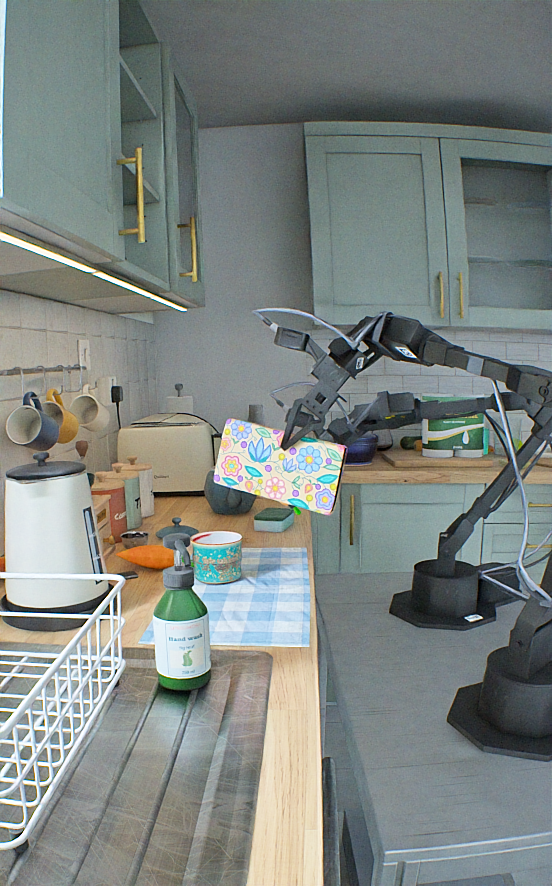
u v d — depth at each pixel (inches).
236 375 106.25
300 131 94.34
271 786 21.52
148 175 57.84
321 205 85.59
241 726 25.38
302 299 101.64
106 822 20.09
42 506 34.98
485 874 23.50
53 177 28.62
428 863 23.42
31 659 32.43
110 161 37.97
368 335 34.91
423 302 87.37
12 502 35.57
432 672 37.95
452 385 101.30
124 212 59.09
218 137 96.37
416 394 102.56
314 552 88.32
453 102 80.29
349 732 34.05
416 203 83.78
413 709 33.93
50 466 36.11
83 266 40.19
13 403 52.80
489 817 24.43
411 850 23.21
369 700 35.32
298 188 96.99
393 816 25.38
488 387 100.45
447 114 85.47
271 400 106.49
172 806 20.90
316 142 83.19
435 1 51.88
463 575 45.12
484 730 30.48
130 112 54.03
